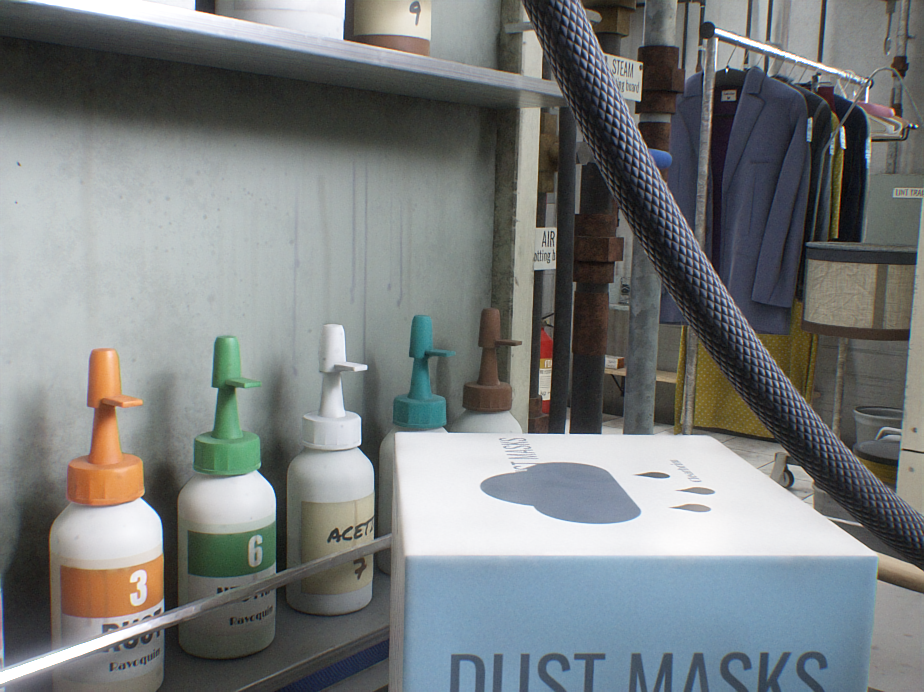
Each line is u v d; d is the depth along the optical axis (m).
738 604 0.290
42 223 0.422
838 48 4.764
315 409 0.555
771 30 4.947
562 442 0.416
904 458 2.618
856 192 3.235
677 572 0.288
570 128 0.673
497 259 0.664
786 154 2.900
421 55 0.506
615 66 0.795
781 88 2.891
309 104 0.528
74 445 0.444
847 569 0.292
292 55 0.430
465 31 0.619
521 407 0.679
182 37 0.390
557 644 0.288
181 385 0.485
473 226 0.646
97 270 0.444
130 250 0.455
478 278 0.656
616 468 0.378
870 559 0.292
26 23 0.368
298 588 0.509
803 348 3.234
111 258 0.448
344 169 0.553
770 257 2.947
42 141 0.418
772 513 0.328
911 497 2.616
